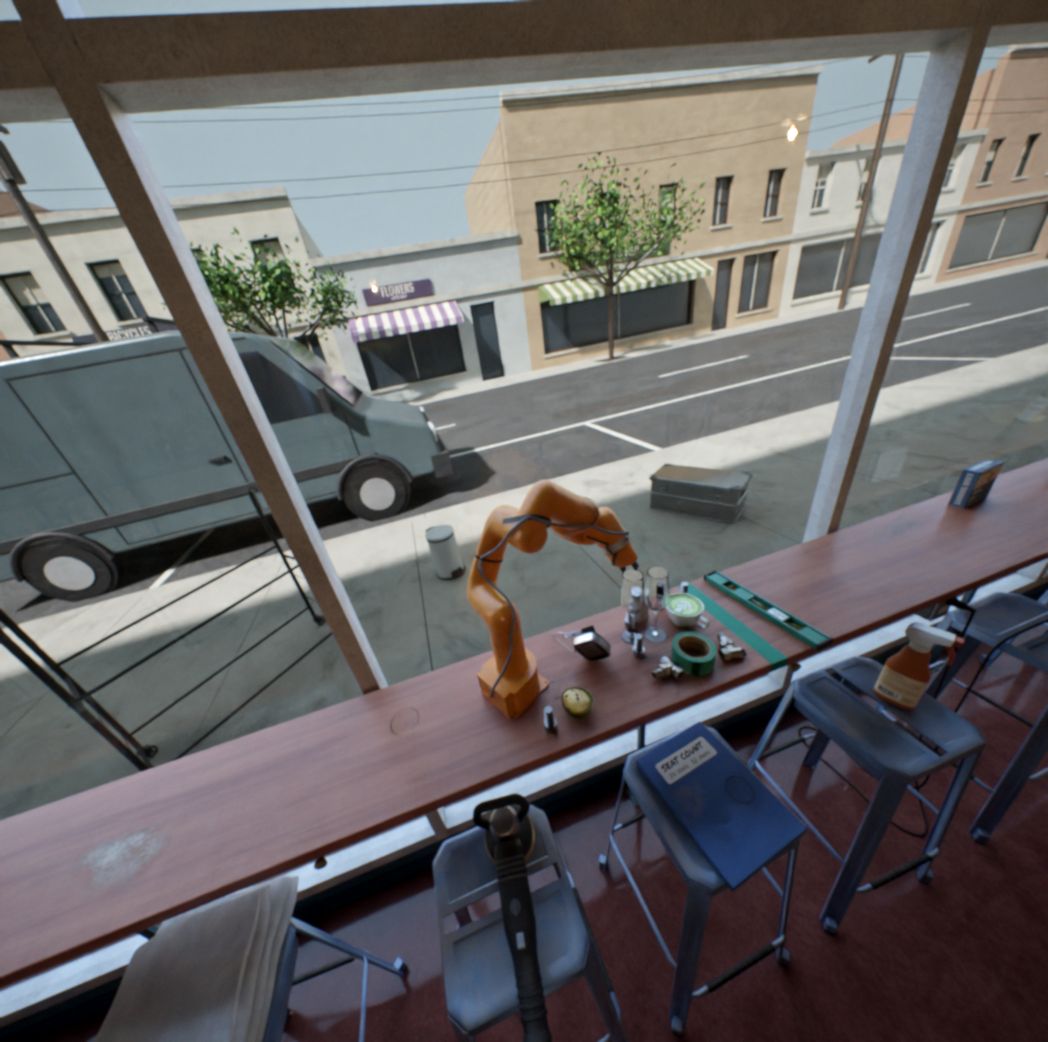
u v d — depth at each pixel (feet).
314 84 1.879
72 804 2.893
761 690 5.679
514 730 2.807
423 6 1.796
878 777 3.149
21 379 10.935
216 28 1.656
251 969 2.452
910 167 2.967
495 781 2.562
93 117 1.665
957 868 4.164
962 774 3.378
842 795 4.910
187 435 12.623
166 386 11.923
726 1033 3.495
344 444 14.102
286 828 2.477
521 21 1.909
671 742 3.451
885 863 4.294
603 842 4.906
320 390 12.604
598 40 2.020
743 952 3.901
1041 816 4.414
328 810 2.532
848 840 4.518
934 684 5.367
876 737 3.255
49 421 11.498
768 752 4.780
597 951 3.543
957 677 5.986
